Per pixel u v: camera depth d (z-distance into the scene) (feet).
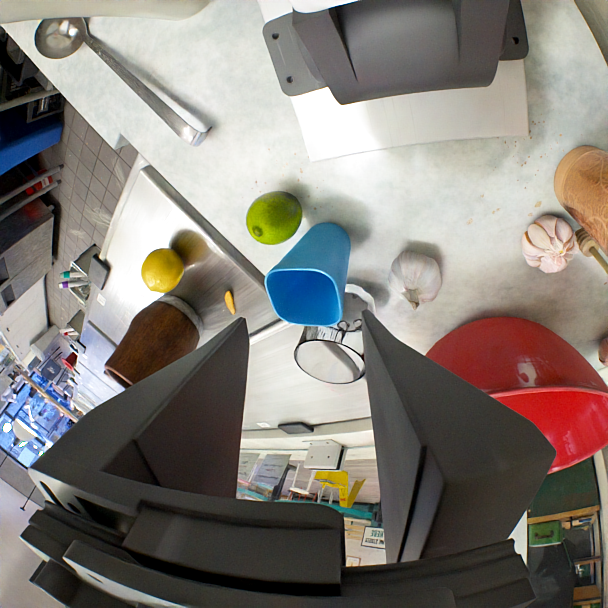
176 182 1.031
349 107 0.689
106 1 0.559
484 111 0.587
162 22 0.619
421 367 0.205
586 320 0.892
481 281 0.952
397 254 0.987
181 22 0.616
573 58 0.416
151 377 0.219
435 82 0.290
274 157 0.875
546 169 0.640
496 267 0.898
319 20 0.207
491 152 0.674
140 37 0.658
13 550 5.067
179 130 0.791
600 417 0.684
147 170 1.111
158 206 1.198
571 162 0.549
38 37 0.522
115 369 1.193
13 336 8.604
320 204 0.945
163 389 0.201
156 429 0.167
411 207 0.862
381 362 0.233
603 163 0.441
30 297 8.355
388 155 0.778
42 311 10.440
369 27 0.233
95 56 0.714
